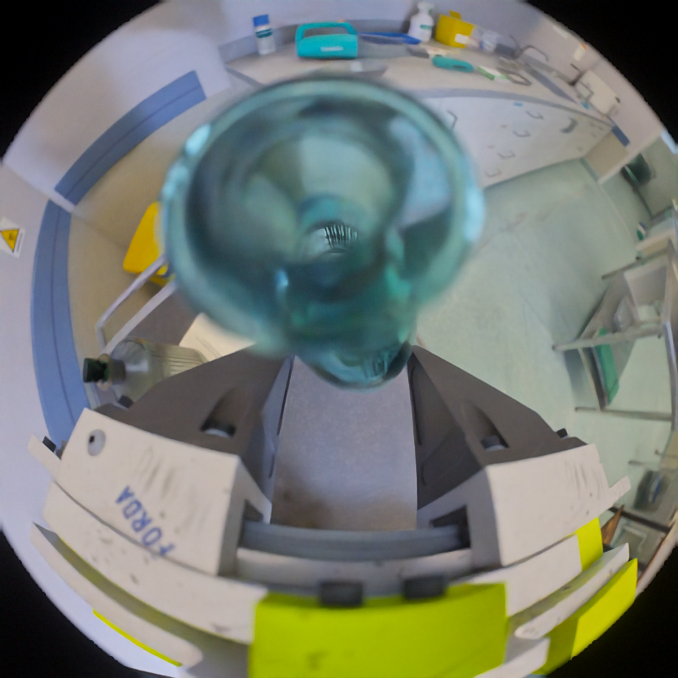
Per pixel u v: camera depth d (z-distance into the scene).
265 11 0.195
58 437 0.224
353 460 0.347
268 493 0.059
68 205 0.394
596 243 1.305
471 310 1.200
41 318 0.264
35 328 0.239
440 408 0.063
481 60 0.396
